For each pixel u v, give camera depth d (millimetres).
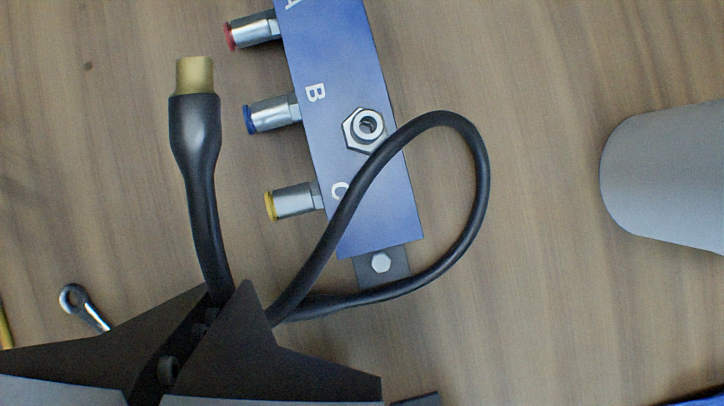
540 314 260
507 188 257
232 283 121
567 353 262
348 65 203
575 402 264
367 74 203
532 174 256
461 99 254
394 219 206
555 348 261
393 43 252
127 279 255
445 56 253
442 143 255
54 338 256
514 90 254
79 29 248
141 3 248
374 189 205
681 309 262
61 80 249
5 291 254
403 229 206
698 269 261
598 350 262
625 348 263
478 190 248
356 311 258
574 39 253
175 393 75
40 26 247
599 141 256
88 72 249
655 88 256
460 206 257
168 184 253
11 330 255
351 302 247
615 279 260
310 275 178
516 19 252
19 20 247
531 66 254
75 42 248
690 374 265
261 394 75
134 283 255
